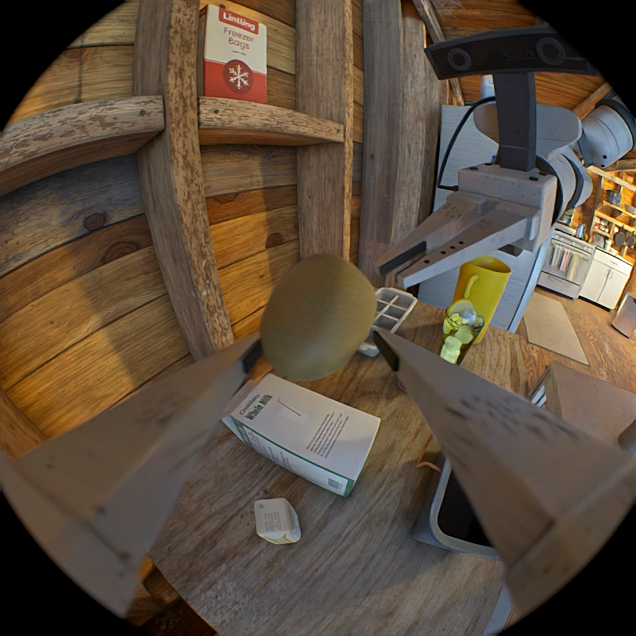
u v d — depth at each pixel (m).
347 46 0.335
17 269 0.158
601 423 0.255
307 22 0.319
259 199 0.515
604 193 1.799
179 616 0.324
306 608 0.146
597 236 2.018
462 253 0.096
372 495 0.283
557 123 0.081
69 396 0.261
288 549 0.216
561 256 2.253
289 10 0.297
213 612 0.124
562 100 0.874
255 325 0.648
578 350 1.531
